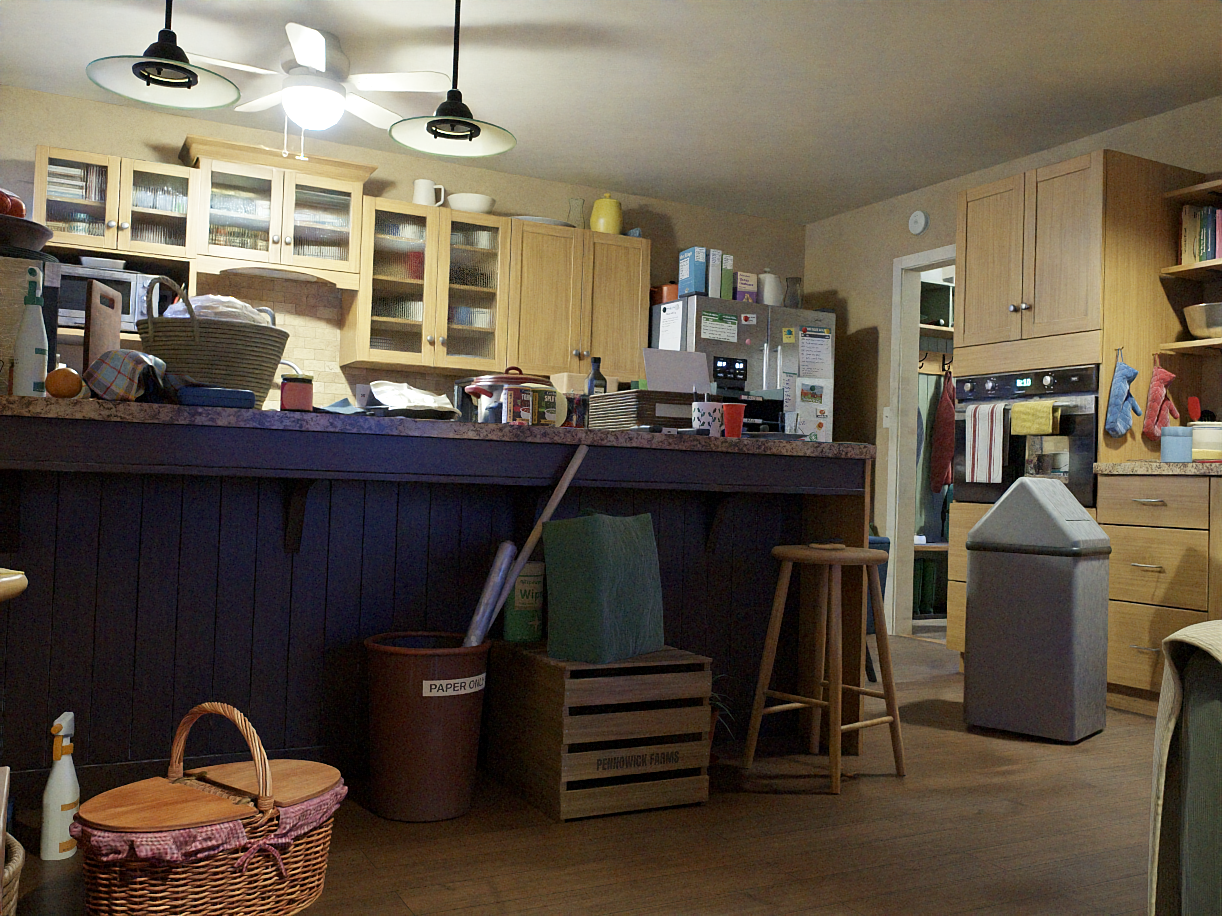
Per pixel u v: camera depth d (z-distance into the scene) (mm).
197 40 4197
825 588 3151
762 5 3728
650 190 6127
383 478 2552
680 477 2943
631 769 2562
